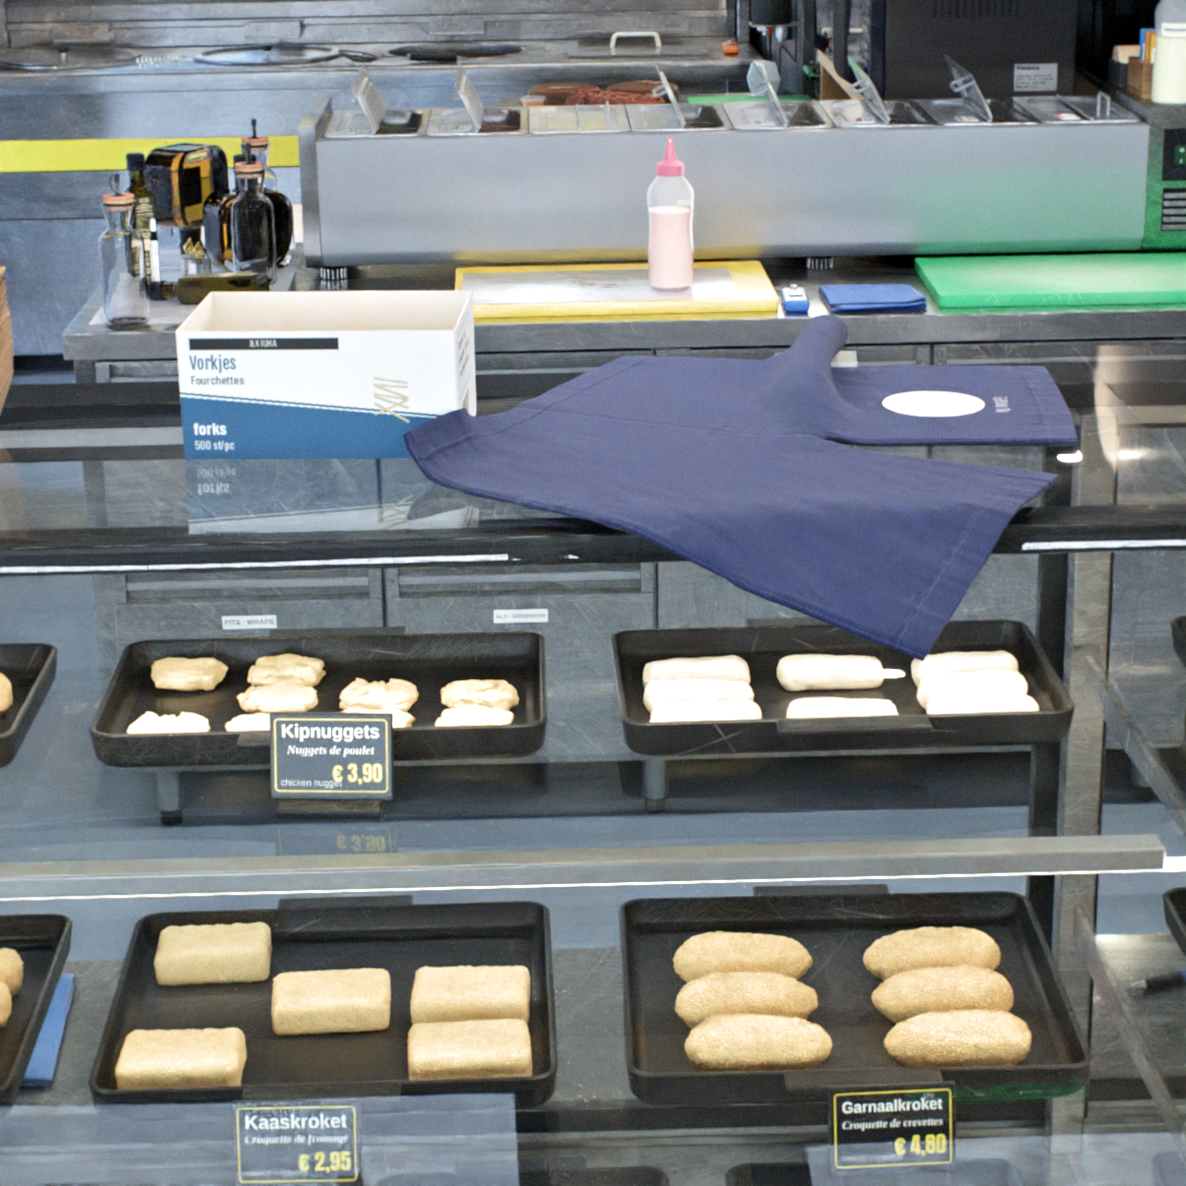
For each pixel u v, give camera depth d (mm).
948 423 1541
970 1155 1837
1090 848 1427
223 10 8022
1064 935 1783
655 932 1717
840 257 4689
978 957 1623
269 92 7565
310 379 1491
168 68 7528
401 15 8038
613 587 4403
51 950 1705
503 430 1537
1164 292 4269
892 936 1634
